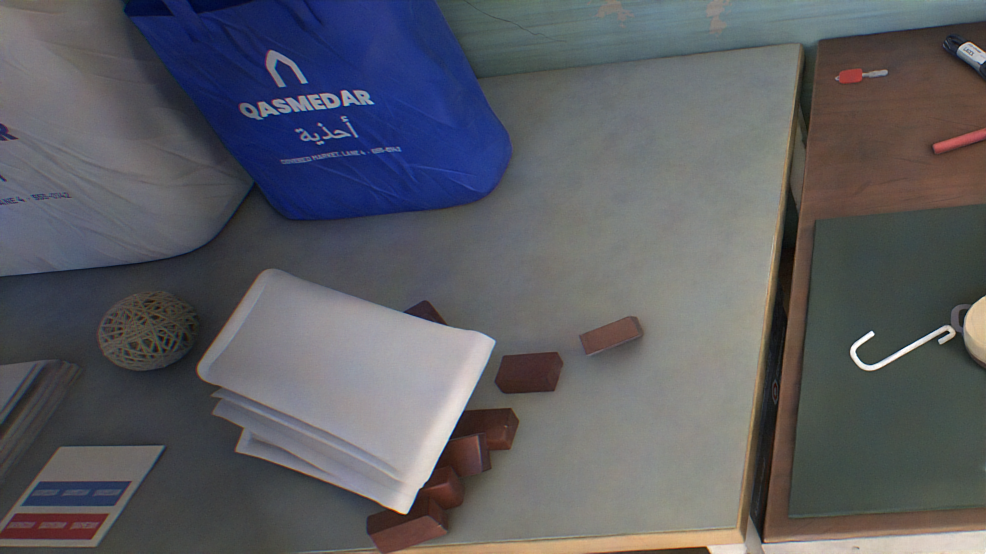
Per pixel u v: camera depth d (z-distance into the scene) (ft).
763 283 2.767
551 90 3.616
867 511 2.203
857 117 3.246
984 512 2.174
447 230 3.127
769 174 3.102
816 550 2.220
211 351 2.502
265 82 2.855
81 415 2.773
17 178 2.972
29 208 3.055
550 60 3.706
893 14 3.548
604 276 2.877
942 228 2.804
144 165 3.010
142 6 2.820
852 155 3.111
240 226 3.294
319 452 2.349
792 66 3.509
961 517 2.173
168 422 2.707
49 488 2.586
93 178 2.965
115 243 3.144
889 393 2.422
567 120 3.466
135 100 2.980
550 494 2.367
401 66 2.832
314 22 2.700
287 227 3.254
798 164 3.840
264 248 3.192
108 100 2.889
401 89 2.881
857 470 2.280
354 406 2.321
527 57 3.698
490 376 2.662
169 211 3.106
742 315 2.692
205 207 3.199
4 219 3.086
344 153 3.055
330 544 2.353
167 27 2.742
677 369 2.588
